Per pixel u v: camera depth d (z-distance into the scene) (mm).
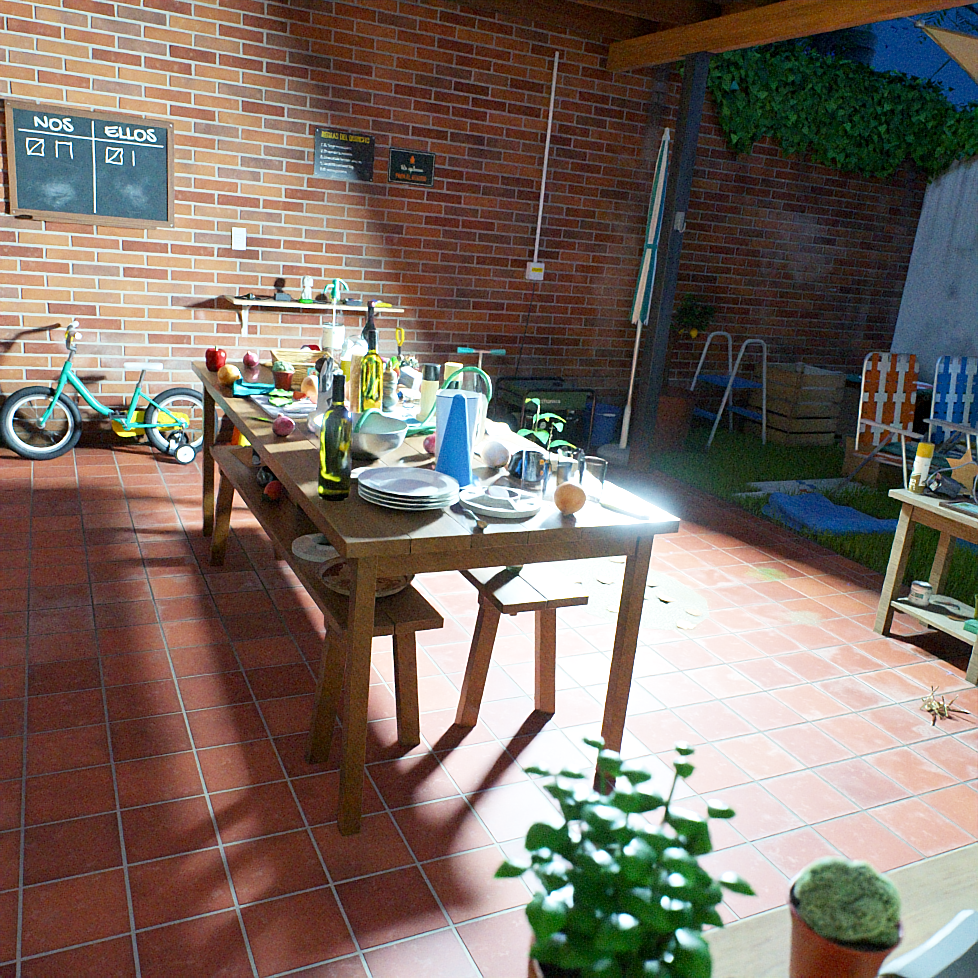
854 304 7330
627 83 5867
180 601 3211
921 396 6875
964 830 2338
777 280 6905
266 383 3373
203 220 4991
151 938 1743
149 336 5047
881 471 5793
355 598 1911
